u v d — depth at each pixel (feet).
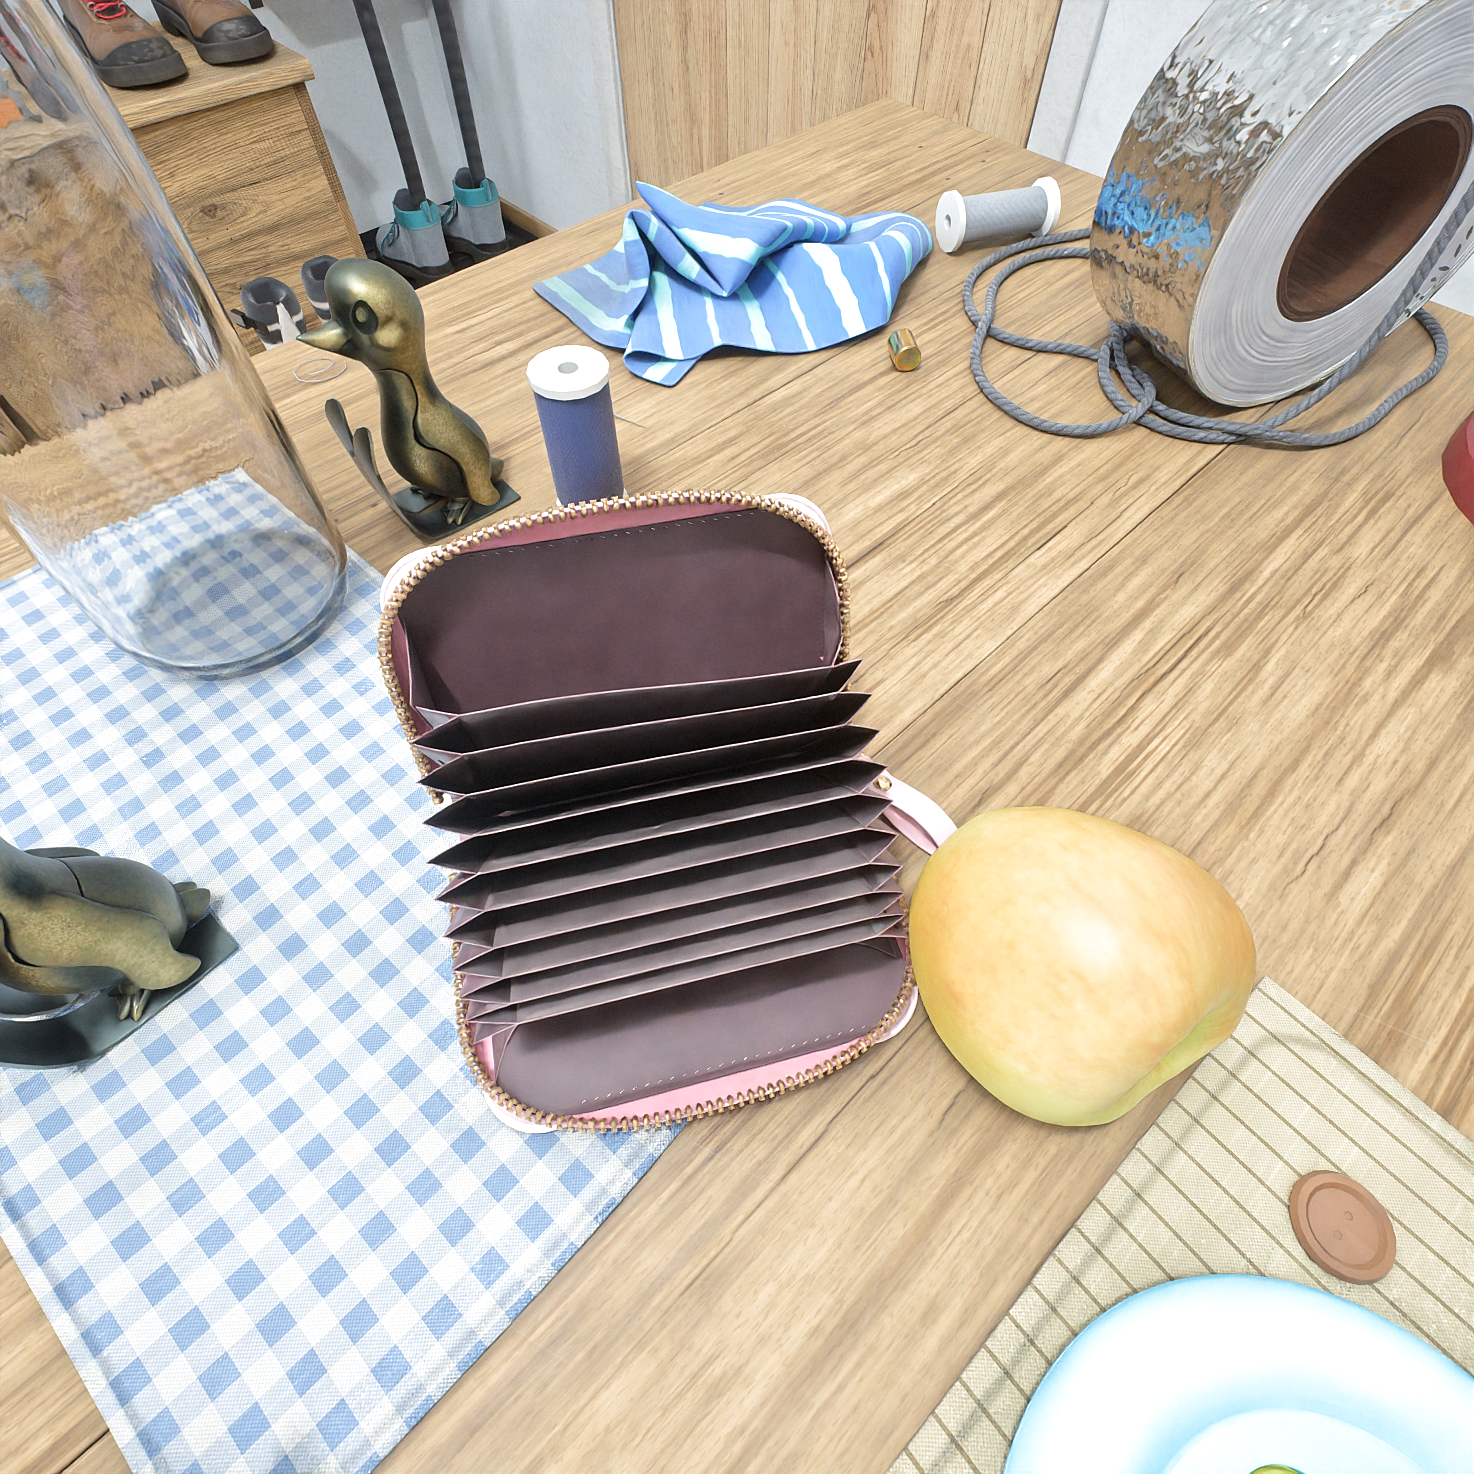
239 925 0.731
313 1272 0.587
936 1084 0.663
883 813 0.803
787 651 0.743
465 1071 0.663
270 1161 0.626
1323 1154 0.631
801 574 0.700
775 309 1.293
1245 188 0.879
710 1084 0.646
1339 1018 0.695
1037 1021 0.506
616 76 4.890
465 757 0.554
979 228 1.381
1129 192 1.003
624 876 0.567
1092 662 0.911
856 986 0.694
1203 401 1.184
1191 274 0.960
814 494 1.066
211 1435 0.534
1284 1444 0.498
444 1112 0.646
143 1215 0.605
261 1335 0.566
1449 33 0.822
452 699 0.688
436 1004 0.693
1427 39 0.818
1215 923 0.514
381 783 0.814
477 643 0.664
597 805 0.608
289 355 1.236
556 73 5.248
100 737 0.843
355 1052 0.671
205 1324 0.568
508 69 5.562
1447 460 1.096
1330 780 0.827
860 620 0.944
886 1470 0.532
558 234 1.450
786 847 0.638
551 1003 0.585
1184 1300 0.529
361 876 0.758
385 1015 0.688
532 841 0.624
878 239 1.252
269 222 4.888
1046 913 0.514
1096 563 0.998
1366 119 0.864
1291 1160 0.628
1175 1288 0.540
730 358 1.238
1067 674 0.901
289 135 4.706
